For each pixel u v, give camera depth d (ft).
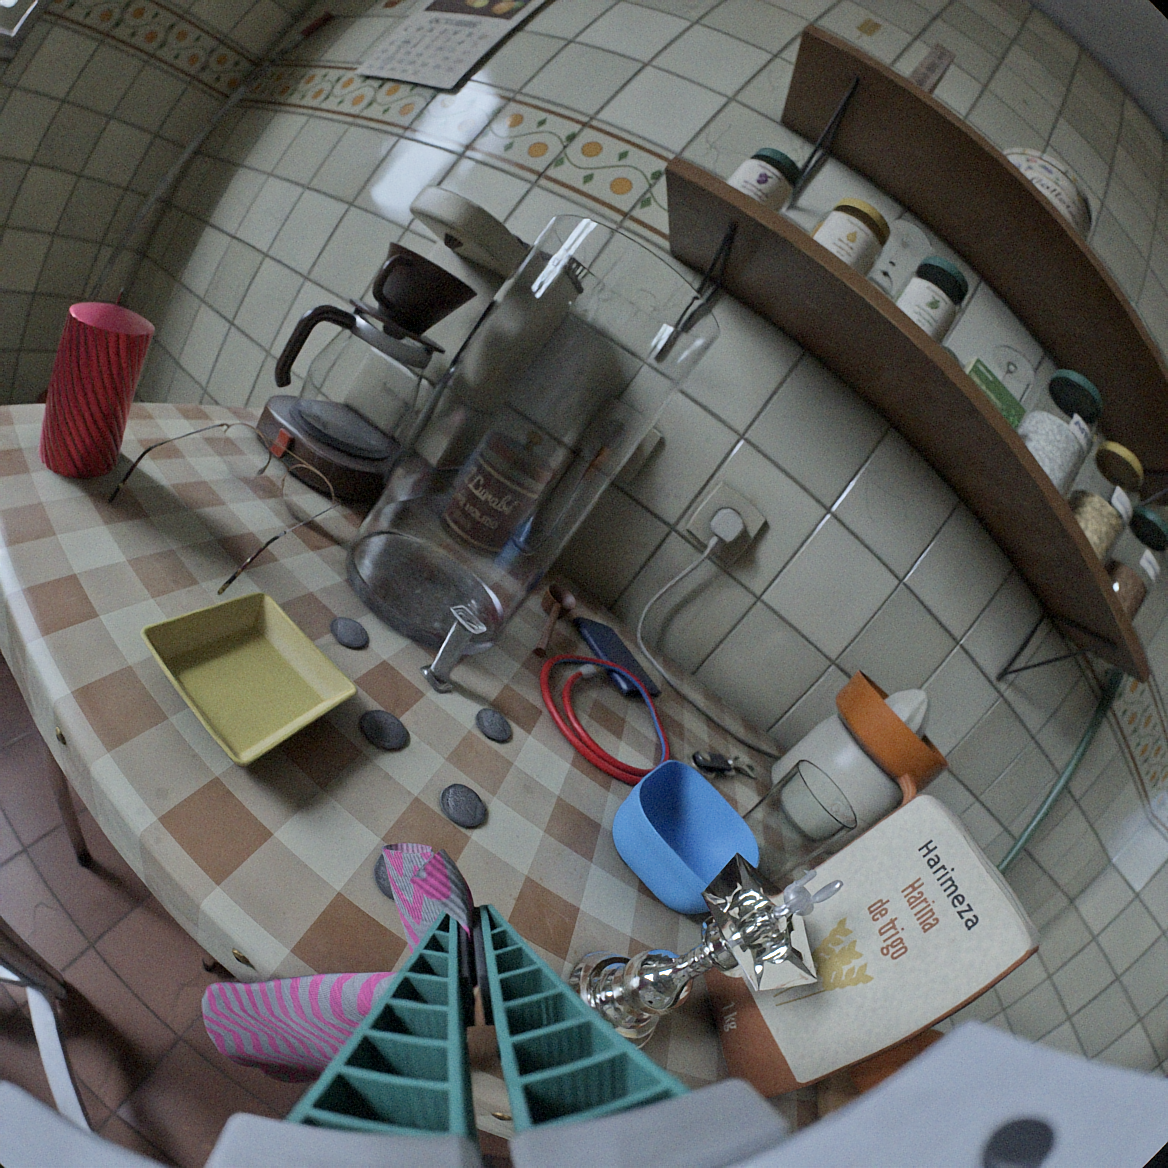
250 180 1.968
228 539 0.892
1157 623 1.379
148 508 0.763
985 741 1.834
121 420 0.694
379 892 0.537
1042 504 1.069
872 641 1.888
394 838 0.629
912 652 1.852
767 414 1.784
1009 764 1.818
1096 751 1.639
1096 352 1.036
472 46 1.496
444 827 0.706
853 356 1.427
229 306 2.197
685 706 1.752
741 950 0.416
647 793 1.048
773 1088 0.409
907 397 1.360
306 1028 0.335
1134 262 0.939
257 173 1.947
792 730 2.061
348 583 1.081
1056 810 1.774
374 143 1.788
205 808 0.458
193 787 0.467
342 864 0.537
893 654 1.876
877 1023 0.375
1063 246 0.806
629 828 0.832
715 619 2.027
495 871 0.689
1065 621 1.449
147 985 1.115
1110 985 0.936
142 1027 0.906
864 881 0.556
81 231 1.582
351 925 0.469
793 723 2.052
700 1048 0.537
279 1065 0.421
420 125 1.724
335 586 1.038
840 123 1.166
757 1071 0.454
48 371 2.060
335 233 1.963
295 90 1.742
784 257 1.161
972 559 1.692
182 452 0.985
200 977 1.374
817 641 1.946
